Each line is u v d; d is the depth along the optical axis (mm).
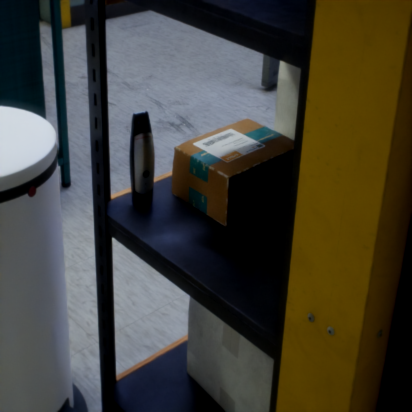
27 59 2198
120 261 2069
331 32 706
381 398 904
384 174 705
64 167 2391
